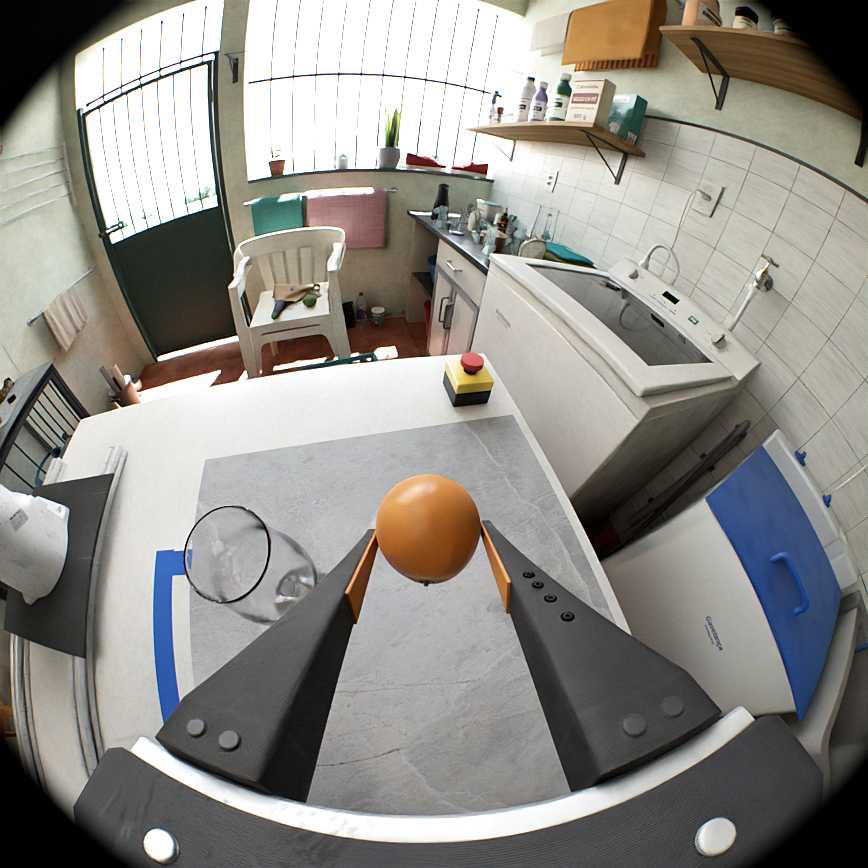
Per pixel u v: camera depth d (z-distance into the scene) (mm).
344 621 74
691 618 364
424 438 458
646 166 633
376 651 262
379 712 218
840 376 287
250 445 407
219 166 910
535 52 682
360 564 99
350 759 176
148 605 222
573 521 395
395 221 1602
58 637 108
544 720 220
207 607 248
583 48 431
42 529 151
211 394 462
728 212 456
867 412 217
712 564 336
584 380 507
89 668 123
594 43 380
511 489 418
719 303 609
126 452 343
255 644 51
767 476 407
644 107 462
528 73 817
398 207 1530
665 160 554
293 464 397
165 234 1037
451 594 315
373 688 234
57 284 566
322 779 153
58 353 670
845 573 209
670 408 416
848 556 214
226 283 1487
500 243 999
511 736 208
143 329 1371
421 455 437
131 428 381
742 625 259
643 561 491
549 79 744
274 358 1732
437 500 111
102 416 381
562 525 388
